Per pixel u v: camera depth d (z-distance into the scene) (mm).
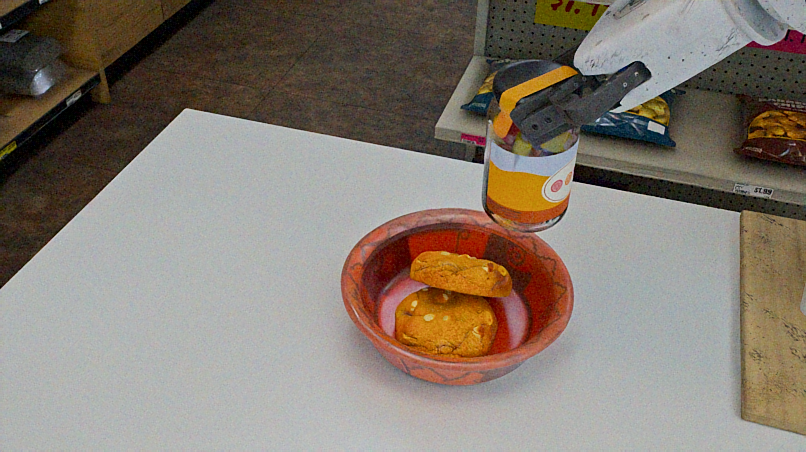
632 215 924
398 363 721
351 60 3147
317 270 844
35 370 737
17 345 759
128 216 908
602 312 804
